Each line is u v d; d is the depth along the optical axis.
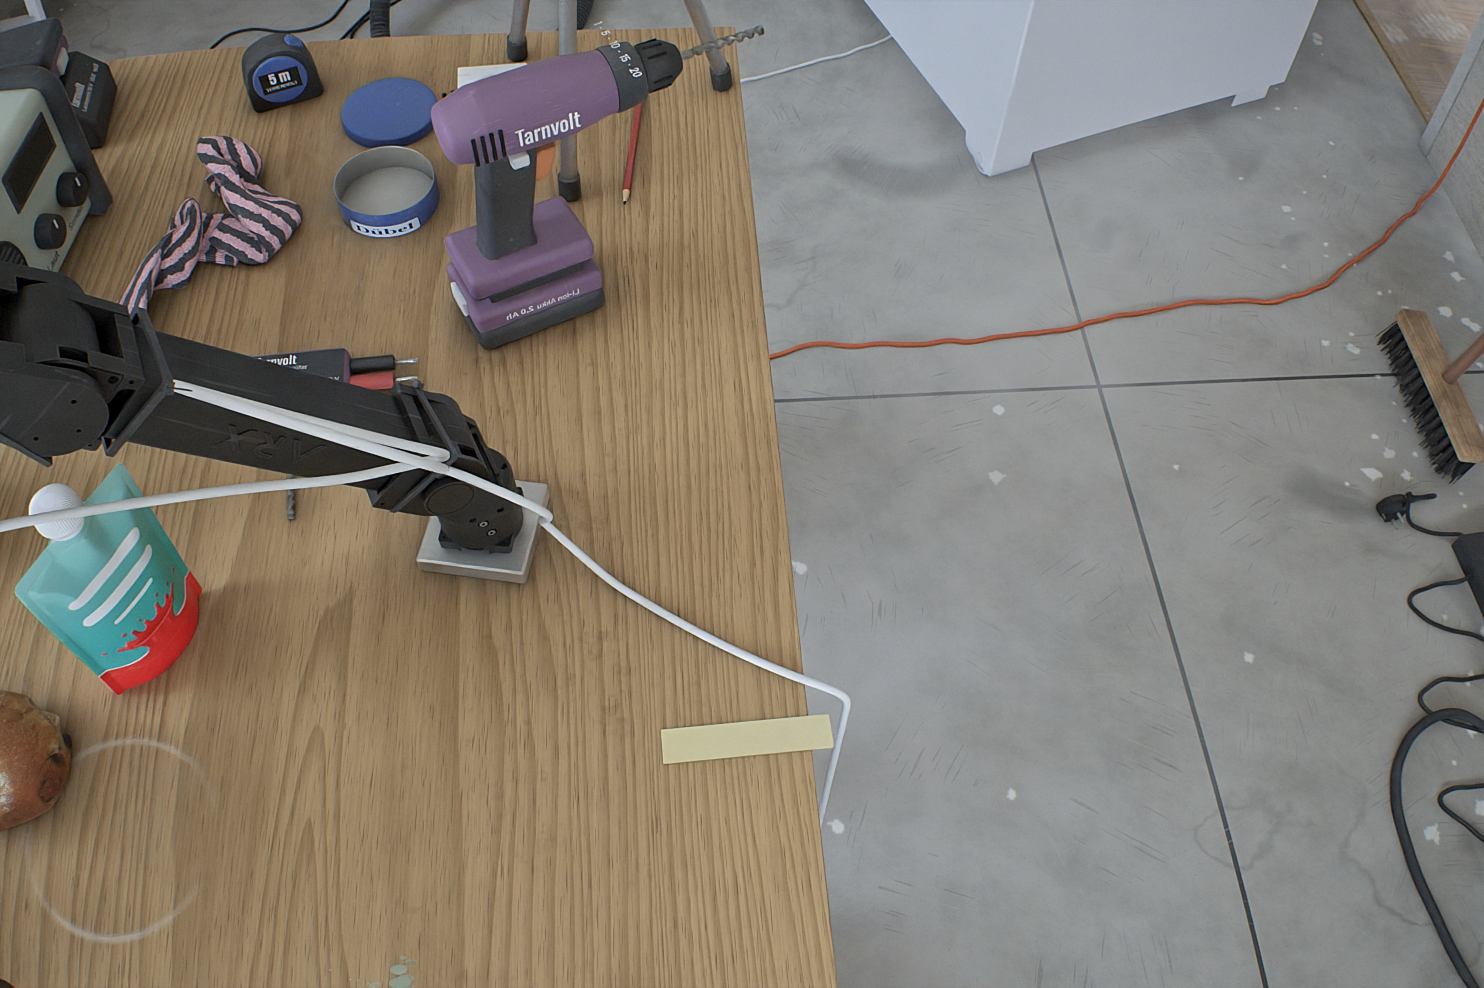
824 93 2.393
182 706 0.853
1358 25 2.597
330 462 0.752
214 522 0.937
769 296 2.097
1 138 0.943
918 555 1.819
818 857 0.809
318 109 1.203
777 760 0.845
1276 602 1.793
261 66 1.153
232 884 0.785
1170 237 2.203
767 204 2.220
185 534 0.930
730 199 1.149
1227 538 1.852
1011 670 1.720
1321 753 1.663
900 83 2.417
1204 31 2.133
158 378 0.646
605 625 0.899
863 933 1.515
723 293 1.084
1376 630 1.771
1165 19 2.067
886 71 2.436
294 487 0.729
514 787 0.829
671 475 0.974
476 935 0.775
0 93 0.975
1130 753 1.657
